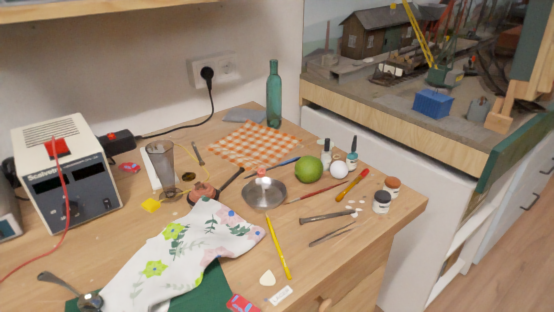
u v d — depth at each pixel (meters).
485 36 1.716
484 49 1.477
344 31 1.242
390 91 1.077
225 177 0.763
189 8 0.874
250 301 0.496
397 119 0.952
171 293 0.483
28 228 0.627
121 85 0.849
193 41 0.920
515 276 1.452
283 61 1.160
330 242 0.594
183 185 0.738
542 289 1.397
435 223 0.971
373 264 0.779
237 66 1.000
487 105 0.871
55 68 0.743
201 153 0.852
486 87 1.095
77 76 0.777
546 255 1.550
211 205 0.629
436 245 0.996
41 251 0.580
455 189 0.881
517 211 1.511
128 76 0.850
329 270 0.542
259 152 0.846
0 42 0.665
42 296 0.505
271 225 0.622
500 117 0.819
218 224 0.630
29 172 0.532
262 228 0.605
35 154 0.575
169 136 0.919
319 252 0.574
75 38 0.742
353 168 0.773
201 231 0.588
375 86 1.117
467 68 1.216
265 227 0.626
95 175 0.602
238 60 1.041
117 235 0.611
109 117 0.864
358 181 0.747
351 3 1.243
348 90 1.087
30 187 0.541
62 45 0.733
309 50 1.210
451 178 0.886
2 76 0.690
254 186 0.727
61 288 0.516
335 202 0.686
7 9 0.514
